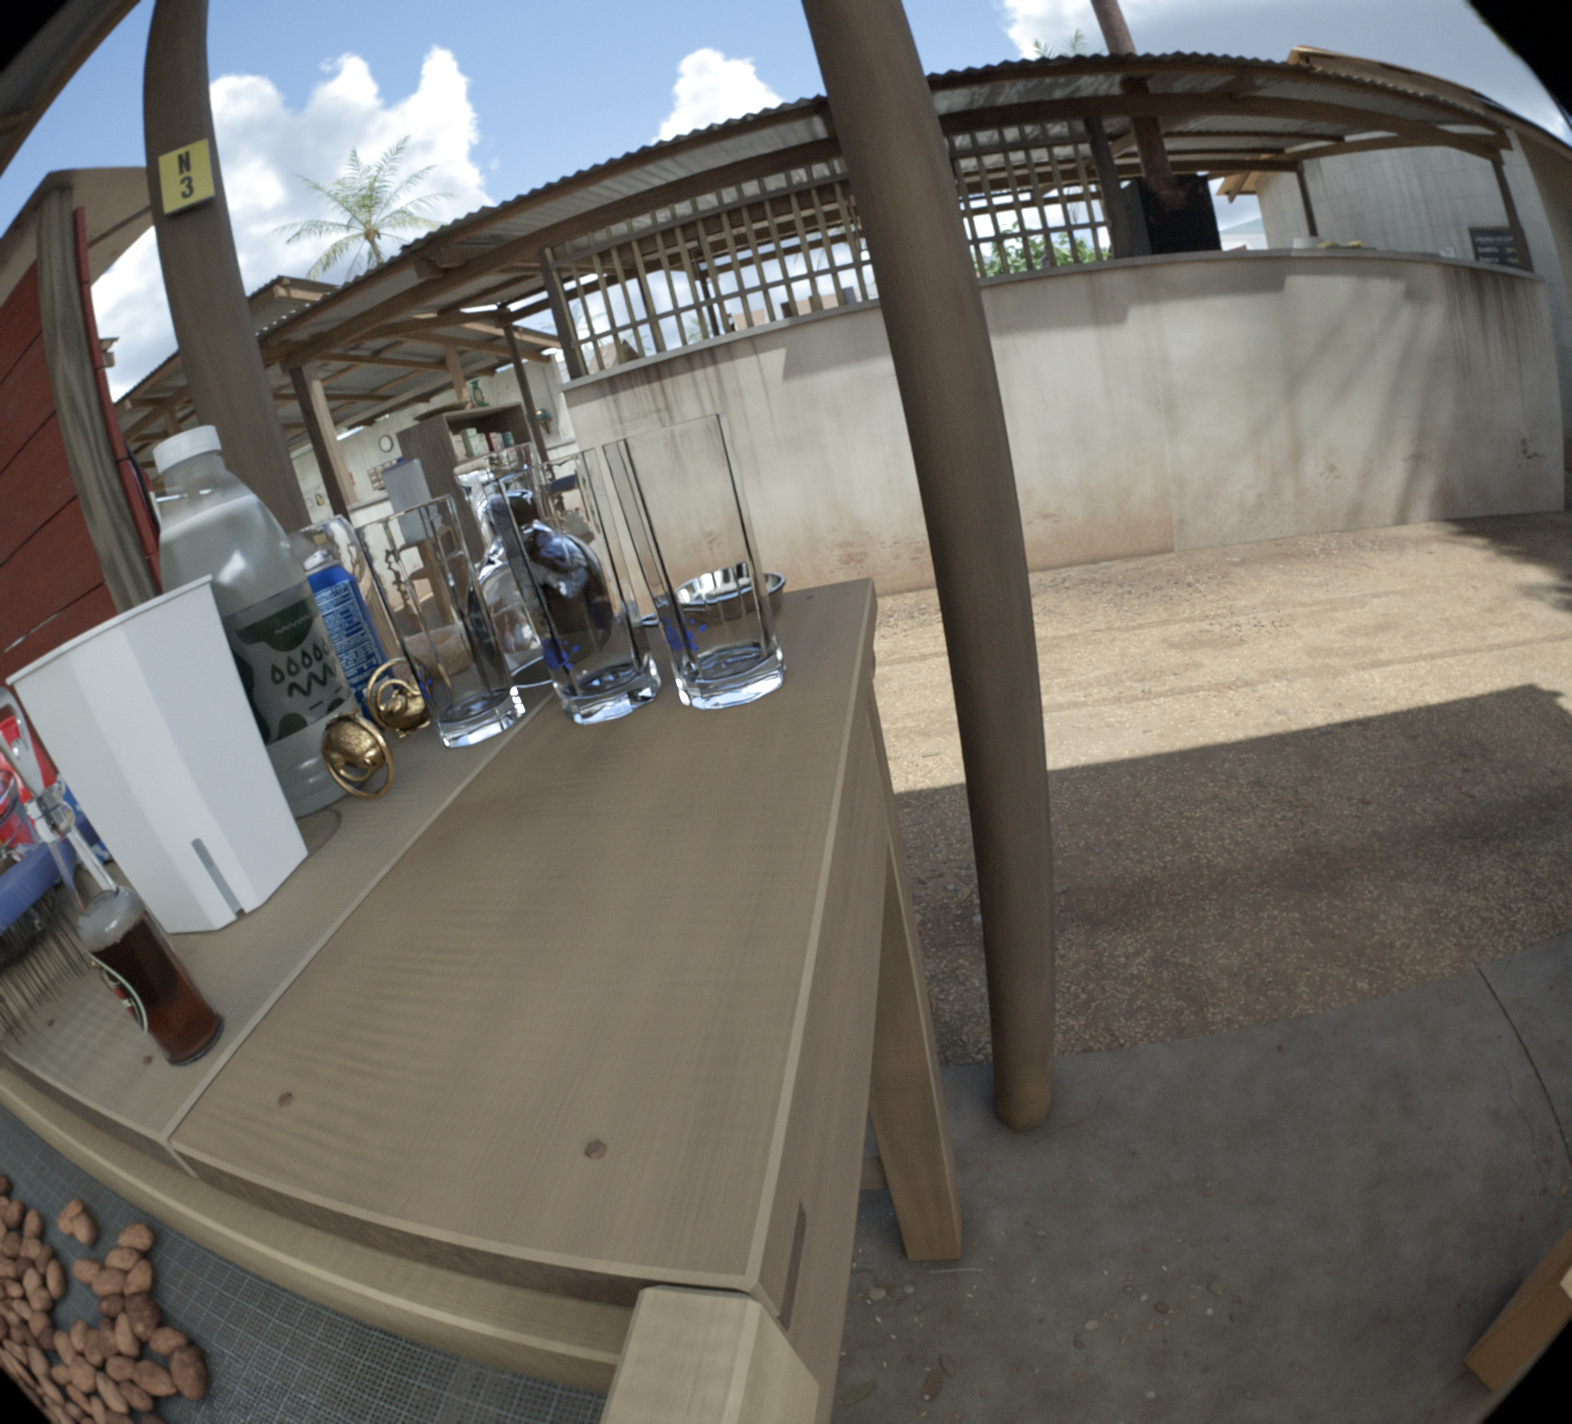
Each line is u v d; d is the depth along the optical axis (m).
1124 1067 1.001
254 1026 0.219
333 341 3.371
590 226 2.972
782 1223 0.139
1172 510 3.069
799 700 0.360
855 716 0.344
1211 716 1.828
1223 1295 0.636
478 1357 0.150
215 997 0.236
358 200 28.200
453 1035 0.198
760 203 2.852
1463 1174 0.595
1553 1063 0.631
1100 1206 0.813
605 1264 0.127
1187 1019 1.043
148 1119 0.176
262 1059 0.200
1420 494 2.740
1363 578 2.372
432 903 0.268
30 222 0.773
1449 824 1.176
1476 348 2.332
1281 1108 0.836
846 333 3.000
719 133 2.579
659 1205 0.138
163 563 0.320
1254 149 4.258
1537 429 2.375
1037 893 0.796
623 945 0.222
